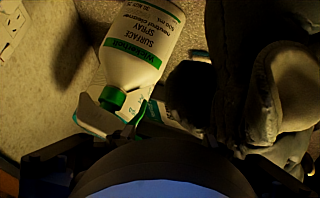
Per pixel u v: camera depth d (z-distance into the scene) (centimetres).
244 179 12.5
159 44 50.6
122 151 12.5
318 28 37.8
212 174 10.4
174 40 52.6
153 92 77.1
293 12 36.1
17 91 56.6
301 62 34.5
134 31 50.4
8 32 45.7
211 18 39.4
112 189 9.0
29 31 55.0
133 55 49.0
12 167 57.8
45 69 62.0
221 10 38.1
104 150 21.4
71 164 19.3
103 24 65.9
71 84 72.1
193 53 61.6
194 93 40.1
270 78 30.4
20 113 59.0
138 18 51.2
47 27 59.0
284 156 35.8
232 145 36.1
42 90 63.1
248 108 32.3
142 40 50.0
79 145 19.8
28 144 63.9
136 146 12.5
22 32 48.1
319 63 35.5
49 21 59.0
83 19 67.1
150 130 99.1
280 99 33.9
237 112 35.4
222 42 37.7
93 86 61.8
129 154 11.8
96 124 46.6
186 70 41.5
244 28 35.9
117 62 49.0
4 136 56.8
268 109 30.3
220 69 38.2
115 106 48.4
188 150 12.0
